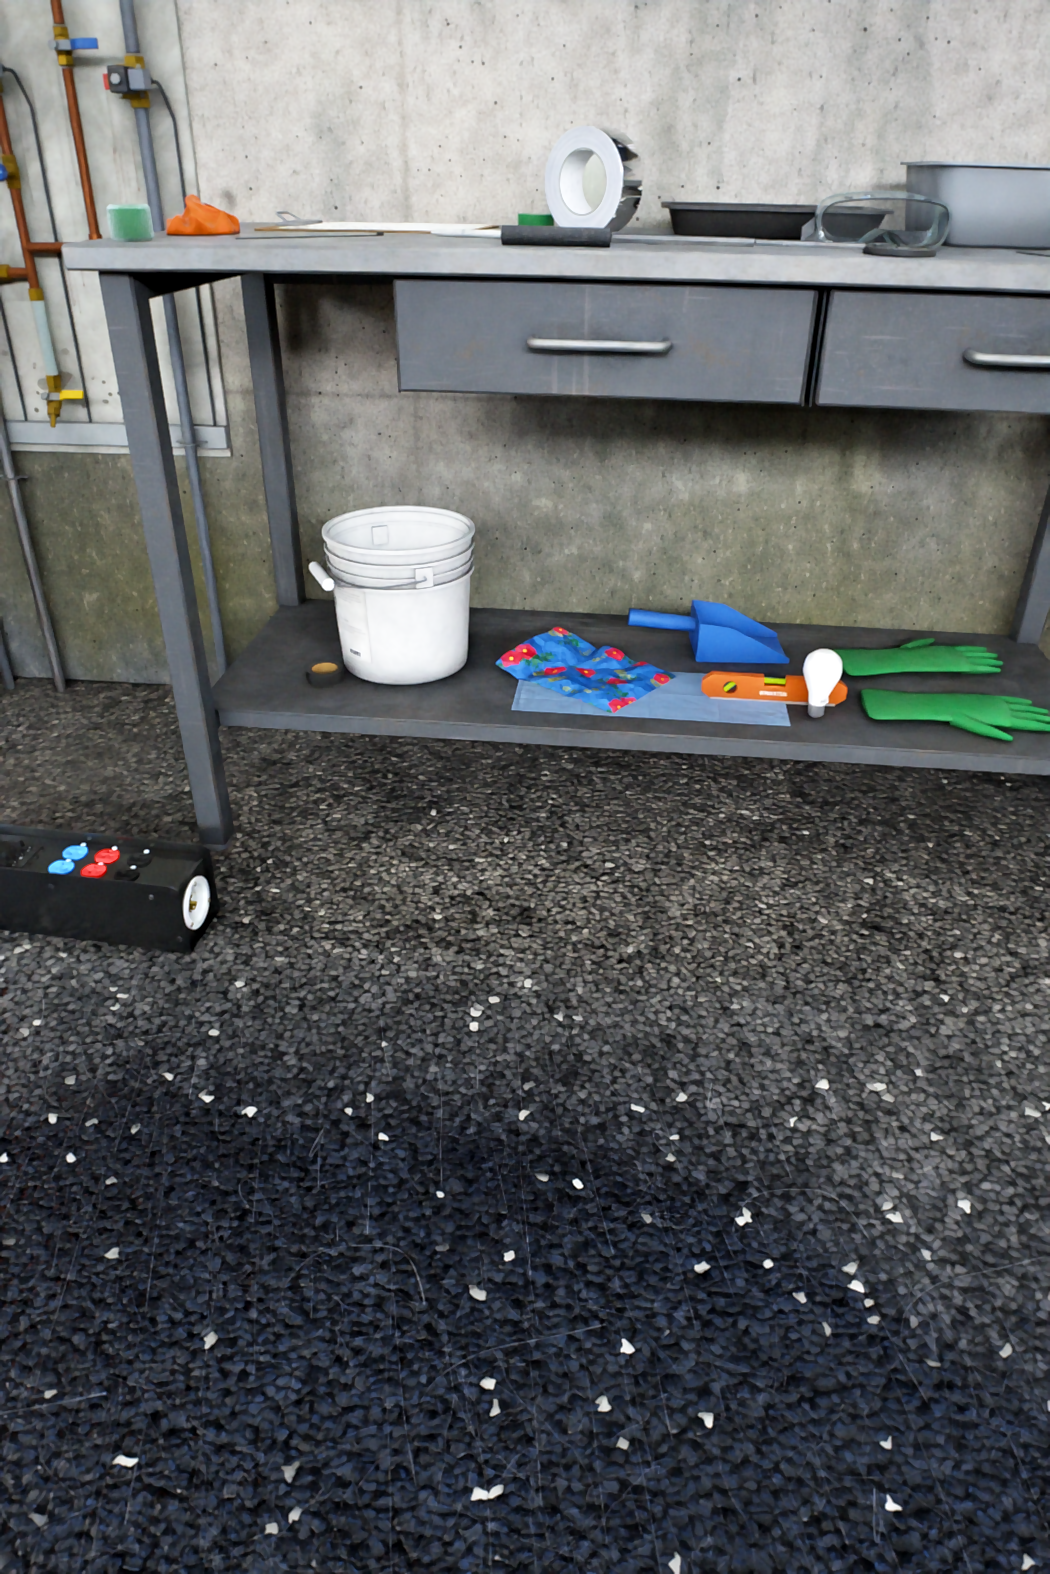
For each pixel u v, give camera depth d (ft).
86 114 5.514
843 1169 3.878
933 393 4.036
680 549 6.477
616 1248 3.584
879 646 6.152
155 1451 2.985
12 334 6.163
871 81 5.121
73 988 4.677
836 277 3.804
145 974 4.766
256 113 5.470
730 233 4.675
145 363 4.320
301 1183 3.798
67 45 5.188
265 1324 3.328
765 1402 3.132
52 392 6.164
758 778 6.363
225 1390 3.143
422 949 4.945
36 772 6.325
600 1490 2.914
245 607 6.990
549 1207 3.725
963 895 5.359
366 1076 4.252
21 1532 2.792
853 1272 3.511
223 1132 3.994
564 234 3.970
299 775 6.330
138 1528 2.809
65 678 7.433
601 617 6.487
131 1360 3.217
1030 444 5.936
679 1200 3.755
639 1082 4.242
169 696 7.243
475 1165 3.879
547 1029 4.497
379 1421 3.072
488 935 5.041
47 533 6.855
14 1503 2.854
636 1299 3.421
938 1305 3.407
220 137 5.546
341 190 5.624
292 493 6.303
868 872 5.526
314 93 5.396
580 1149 3.948
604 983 4.754
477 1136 3.995
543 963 4.869
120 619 7.133
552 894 5.329
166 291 4.505
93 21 5.285
